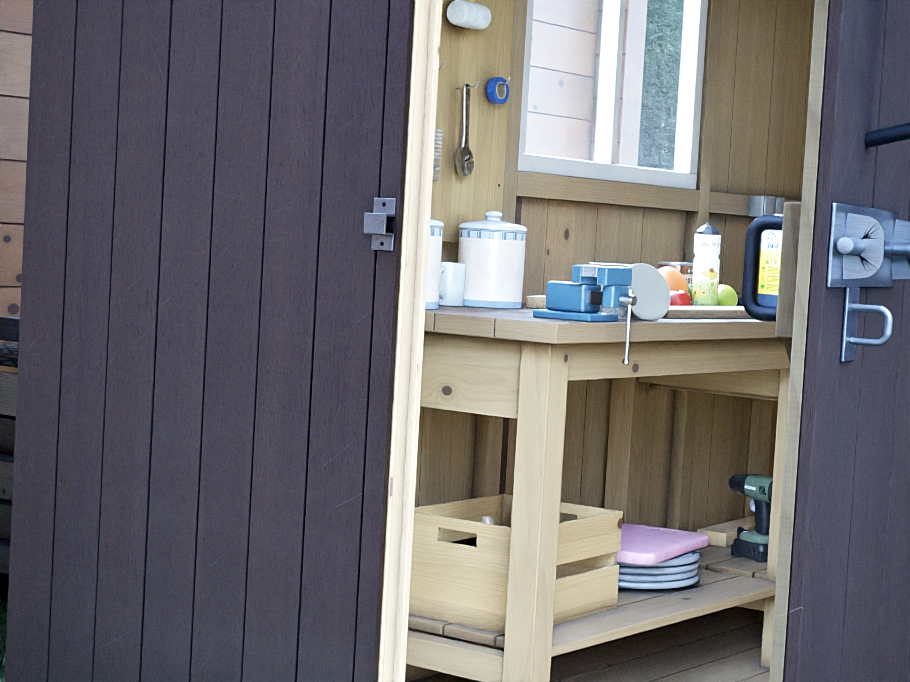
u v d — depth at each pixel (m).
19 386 3.307
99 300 3.180
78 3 3.201
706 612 4.214
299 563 2.914
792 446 1.312
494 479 4.450
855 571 1.444
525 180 4.455
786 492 1.315
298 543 2.915
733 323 4.102
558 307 3.722
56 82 3.237
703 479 5.388
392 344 2.799
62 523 3.244
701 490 5.383
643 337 3.791
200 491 3.042
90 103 3.187
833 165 1.295
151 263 3.102
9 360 4.882
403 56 2.776
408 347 2.829
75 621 3.228
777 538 4.559
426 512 4.016
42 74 3.259
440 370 3.761
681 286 4.404
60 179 3.235
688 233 5.174
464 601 3.844
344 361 2.854
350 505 2.850
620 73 4.785
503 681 3.663
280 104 2.925
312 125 2.885
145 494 3.118
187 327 3.055
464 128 4.149
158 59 3.085
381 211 2.803
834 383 1.343
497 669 3.686
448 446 4.355
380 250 2.808
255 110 2.957
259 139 2.953
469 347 3.716
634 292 3.871
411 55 2.781
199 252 3.036
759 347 4.321
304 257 2.899
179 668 3.077
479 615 3.823
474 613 3.830
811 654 1.343
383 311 2.806
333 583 2.873
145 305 3.112
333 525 2.872
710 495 5.428
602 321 3.696
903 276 1.456
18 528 3.314
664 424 5.177
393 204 2.789
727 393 4.714
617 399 4.829
